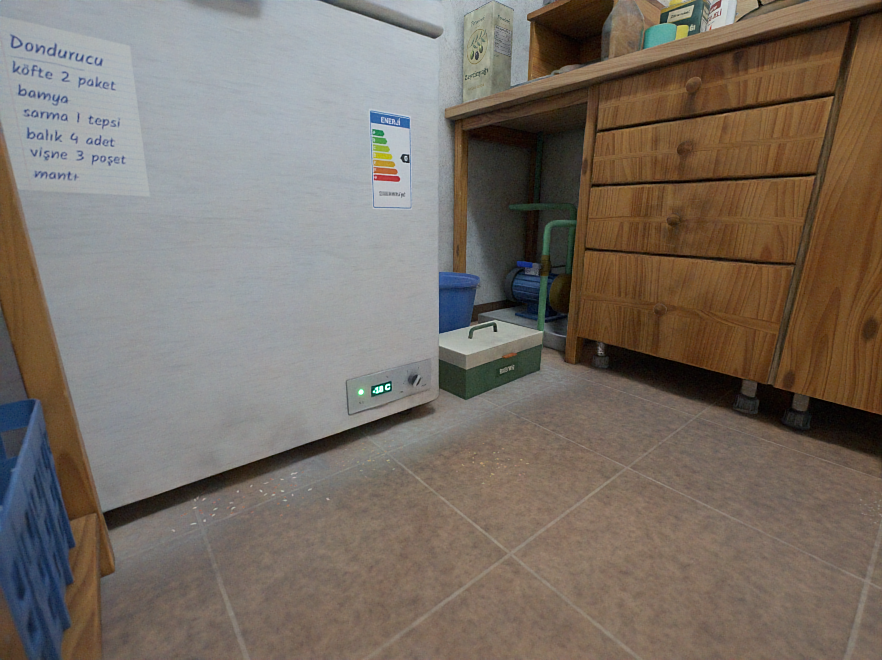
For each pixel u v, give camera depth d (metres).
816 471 0.777
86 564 0.440
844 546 0.598
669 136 0.984
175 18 0.531
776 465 0.795
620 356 1.414
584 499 0.699
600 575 0.550
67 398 0.478
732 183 0.903
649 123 1.023
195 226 0.595
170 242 0.580
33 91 0.466
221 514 0.659
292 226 0.682
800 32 0.792
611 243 1.142
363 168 0.739
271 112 0.626
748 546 0.599
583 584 0.537
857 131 0.742
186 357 0.625
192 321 0.619
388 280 0.823
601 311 1.201
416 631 0.475
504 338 1.177
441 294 1.287
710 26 1.013
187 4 0.536
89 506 0.514
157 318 0.590
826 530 0.629
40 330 0.450
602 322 1.205
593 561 0.573
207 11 0.550
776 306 0.879
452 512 0.667
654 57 0.957
